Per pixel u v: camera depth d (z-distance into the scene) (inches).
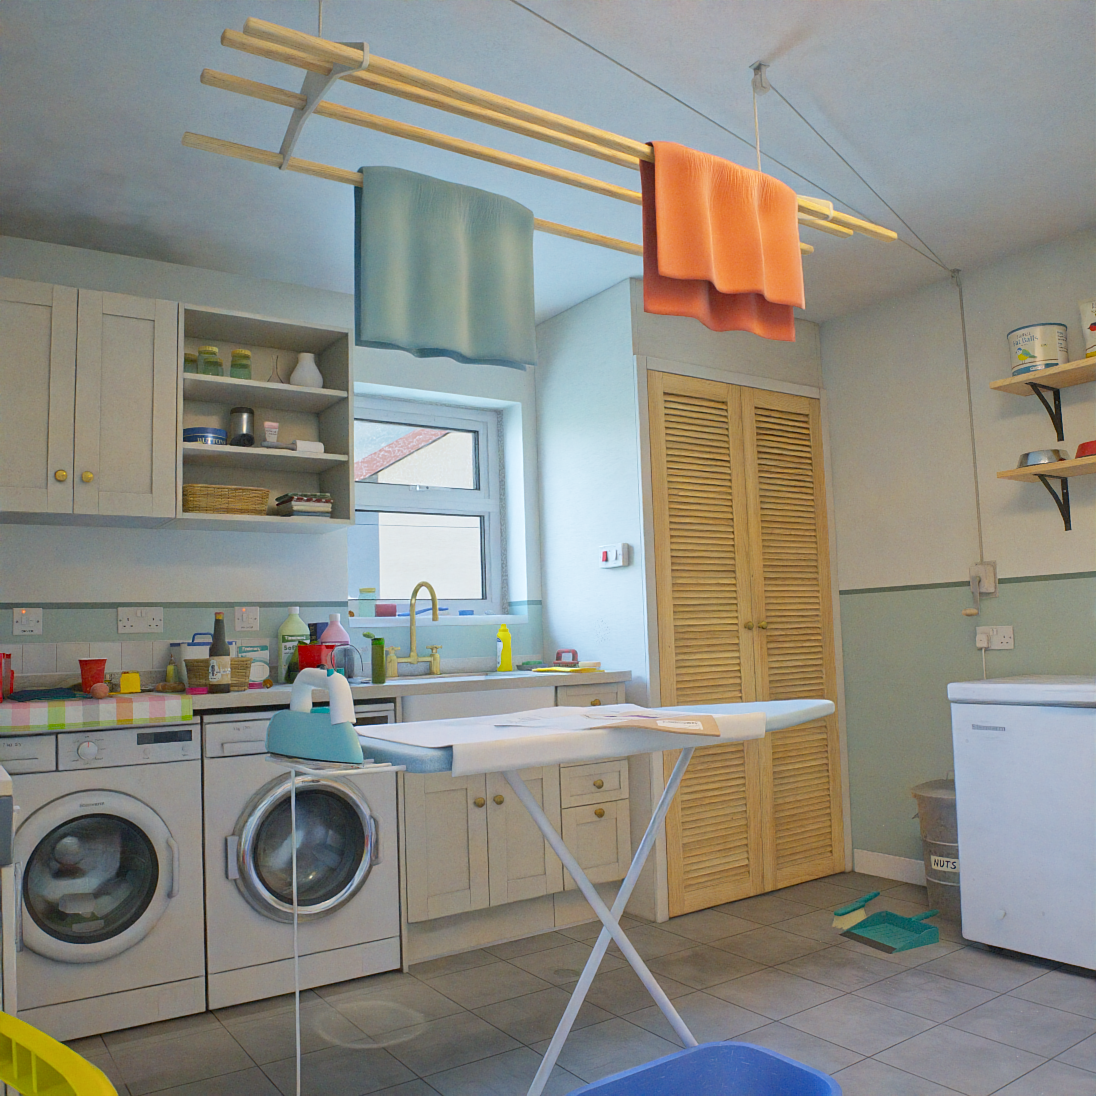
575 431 153.54
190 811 104.71
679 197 70.42
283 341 134.58
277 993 108.14
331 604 139.85
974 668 141.49
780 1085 67.30
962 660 143.19
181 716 102.91
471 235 77.47
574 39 84.39
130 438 114.67
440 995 108.93
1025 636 134.95
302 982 109.90
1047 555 132.53
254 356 135.79
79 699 100.12
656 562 139.74
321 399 132.62
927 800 130.05
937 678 146.67
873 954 117.01
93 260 125.08
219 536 131.51
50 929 94.69
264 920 108.09
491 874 124.83
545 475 160.41
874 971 111.10
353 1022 101.45
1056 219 125.00
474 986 111.56
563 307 155.69
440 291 73.58
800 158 107.59
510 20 81.35
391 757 57.56
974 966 110.75
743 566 149.79
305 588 137.84
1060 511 129.76
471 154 72.60
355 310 72.12
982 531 140.97
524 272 79.44
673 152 69.96
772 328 77.22
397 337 71.97
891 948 118.20
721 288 72.58
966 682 119.05
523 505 160.72
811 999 103.54
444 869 121.43
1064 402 130.85
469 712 124.43
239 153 66.74
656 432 142.07
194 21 79.31
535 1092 66.39
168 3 76.73
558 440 157.47
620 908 71.97
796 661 155.22
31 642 116.95
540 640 159.91
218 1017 103.24
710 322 74.20
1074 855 105.21
